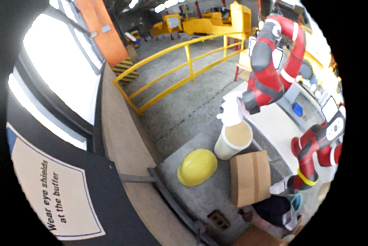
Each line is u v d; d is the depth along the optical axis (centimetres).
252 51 19.0
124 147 59.6
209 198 45.3
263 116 61.7
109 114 69.0
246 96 29.4
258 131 59.7
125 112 128.3
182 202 47.5
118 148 51.0
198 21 352.5
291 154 35.1
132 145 76.0
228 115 33.5
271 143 48.8
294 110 103.2
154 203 38.1
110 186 17.6
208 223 34.3
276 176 35.5
